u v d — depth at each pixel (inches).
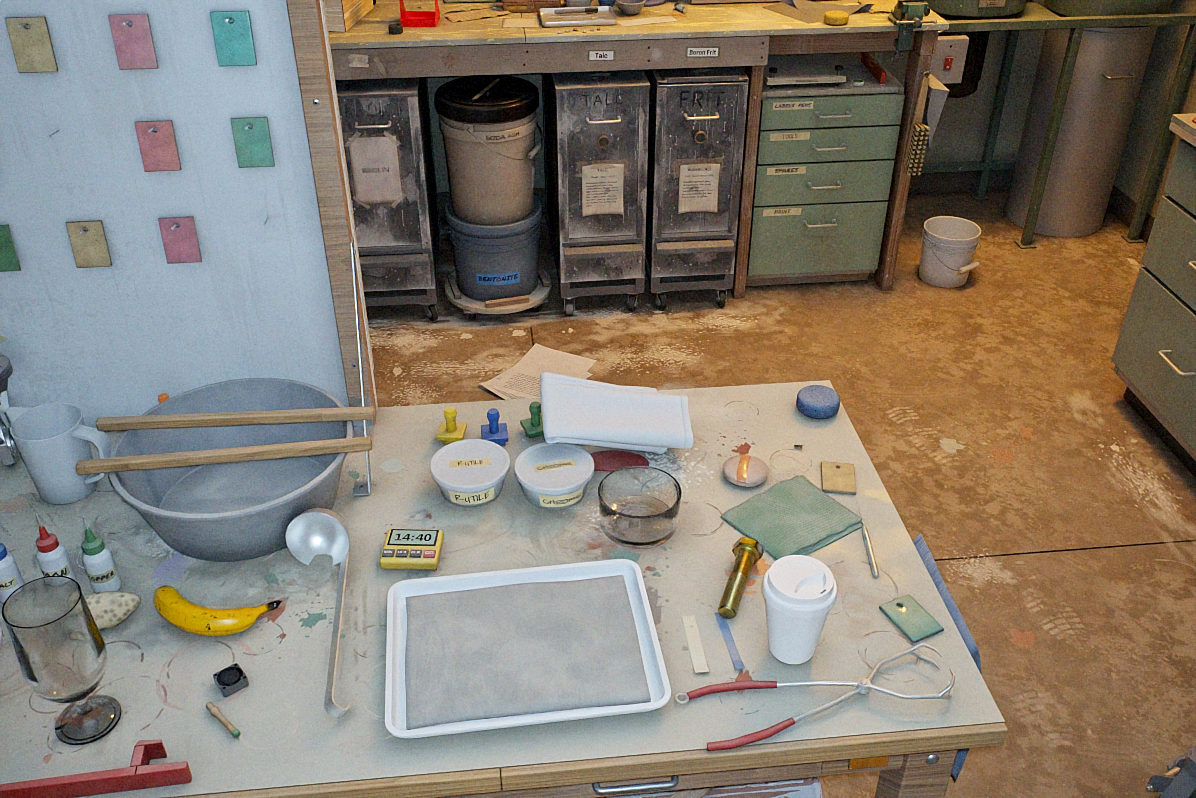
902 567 60.27
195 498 65.08
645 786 51.87
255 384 67.63
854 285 151.43
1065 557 105.99
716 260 142.23
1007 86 165.41
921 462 118.41
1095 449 120.32
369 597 58.37
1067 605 100.66
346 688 53.25
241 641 55.78
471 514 63.98
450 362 135.09
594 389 67.55
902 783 55.37
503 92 130.85
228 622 55.41
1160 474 116.66
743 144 133.81
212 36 58.11
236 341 68.41
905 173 140.65
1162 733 88.76
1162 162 157.40
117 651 55.23
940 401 128.02
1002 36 163.62
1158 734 88.68
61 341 67.12
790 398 73.89
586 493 65.57
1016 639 97.17
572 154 132.40
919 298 148.38
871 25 127.87
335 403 65.50
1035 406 127.17
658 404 67.95
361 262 136.28
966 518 110.76
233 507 64.39
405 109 127.40
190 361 68.86
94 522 63.41
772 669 54.24
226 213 63.67
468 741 50.66
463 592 57.91
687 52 127.32
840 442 69.78
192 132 60.83
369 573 59.89
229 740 50.71
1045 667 94.53
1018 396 128.88
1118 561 105.52
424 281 139.59
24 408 64.00
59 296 65.45
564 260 139.77
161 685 53.41
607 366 134.32
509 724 50.47
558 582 58.53
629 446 67.21
